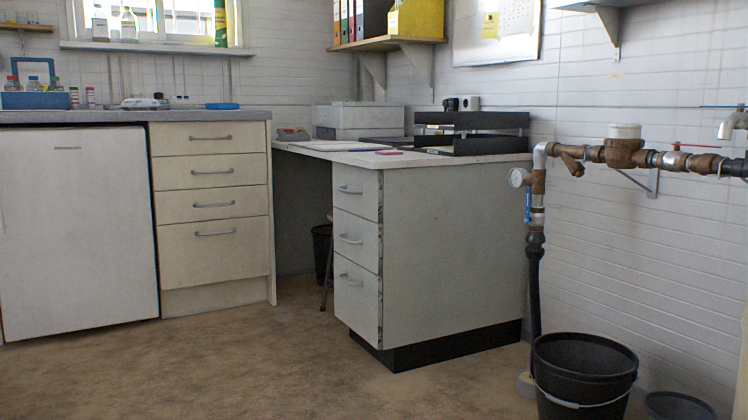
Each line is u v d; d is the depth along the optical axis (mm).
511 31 2123
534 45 2026
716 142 1490
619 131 1385
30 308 2123
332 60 3161
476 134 2276
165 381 1898
